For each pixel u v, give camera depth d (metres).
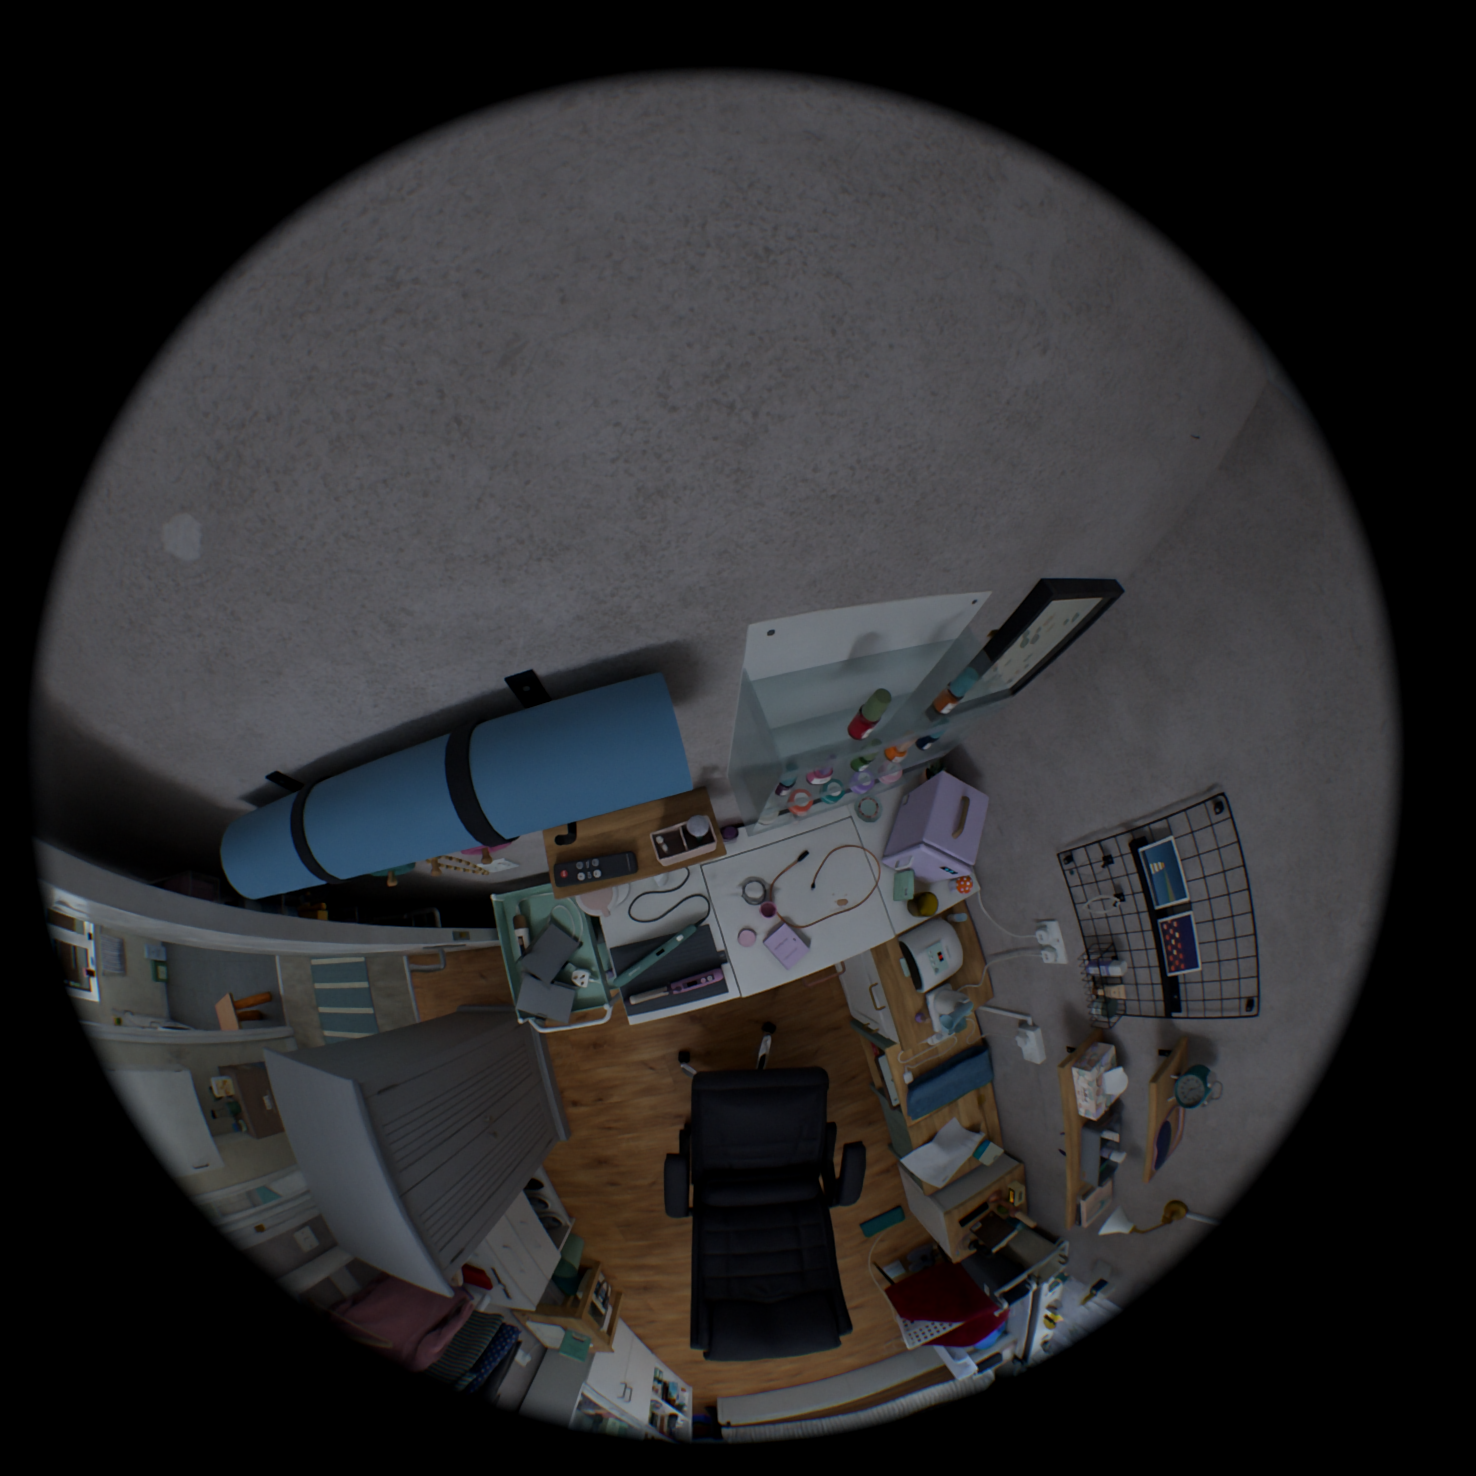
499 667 0.300
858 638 0.425
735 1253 0.562
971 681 0.368
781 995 1.619
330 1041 1.259
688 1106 1.384
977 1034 1.123
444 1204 0.437
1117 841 0.586
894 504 0.256
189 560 0.072
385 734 0.311
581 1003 0.944
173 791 0.178
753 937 1.037
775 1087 1.023
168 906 0.125
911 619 0.415
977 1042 1.108
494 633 0.265
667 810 0.741
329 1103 0.387
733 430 0.180
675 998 0.969
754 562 0.286
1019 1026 0.921
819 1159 0.912
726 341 0.128
